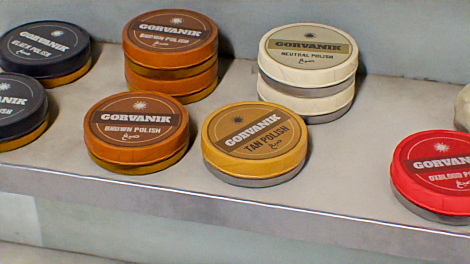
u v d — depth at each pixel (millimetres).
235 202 505
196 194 510
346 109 592
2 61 621
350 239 501
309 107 572
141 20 618
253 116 553
